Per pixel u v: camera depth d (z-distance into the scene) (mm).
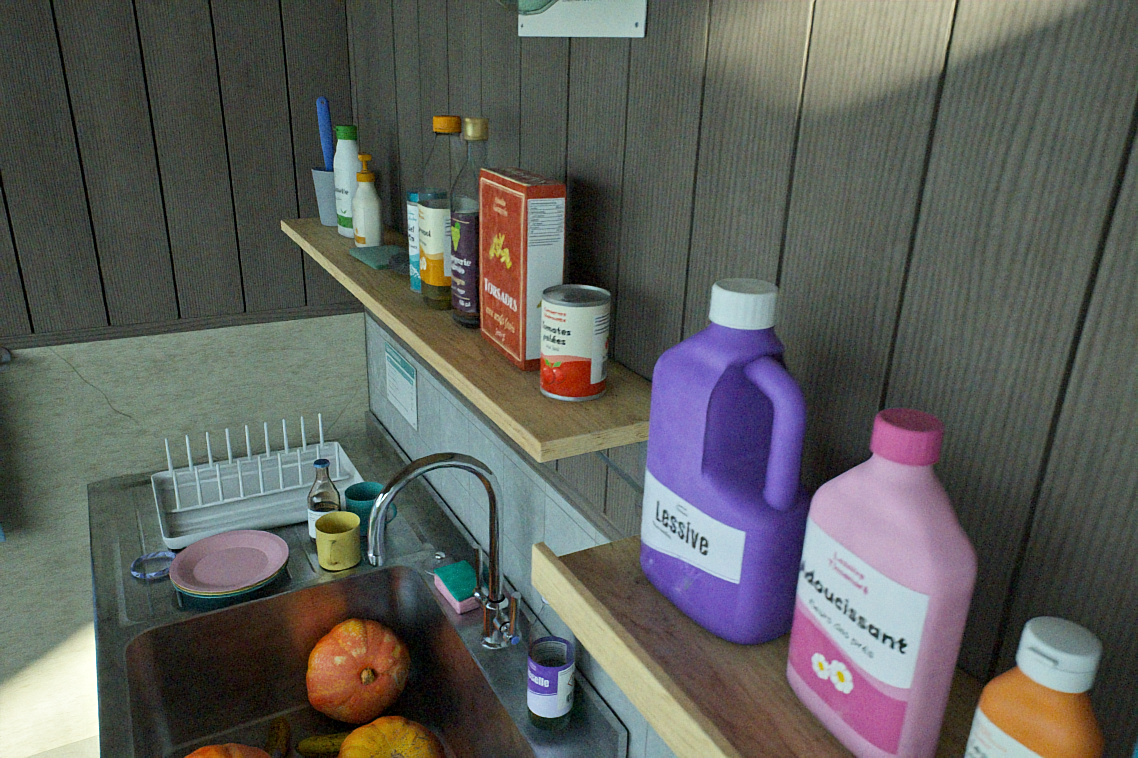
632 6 900
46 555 1888
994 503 612
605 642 660
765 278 788
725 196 821
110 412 1852
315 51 1810
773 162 757
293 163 1884
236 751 1197
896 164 643
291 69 1799
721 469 652
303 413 2061
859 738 558
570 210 1092
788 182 745
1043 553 585
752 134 776
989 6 563
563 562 769
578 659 1266
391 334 1877
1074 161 529
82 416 1829
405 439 1902
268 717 1563
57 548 1894
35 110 1617
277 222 1887
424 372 1713
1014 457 593
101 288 1786
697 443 646
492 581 1357
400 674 1554
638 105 926
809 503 650
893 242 656
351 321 2043
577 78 1030
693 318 894
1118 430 529
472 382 957
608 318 907
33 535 1861
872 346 689
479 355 1041
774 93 744
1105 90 508
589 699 1209
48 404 1790
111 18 1625
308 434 2085
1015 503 598
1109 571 547
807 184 725
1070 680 444
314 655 1507
